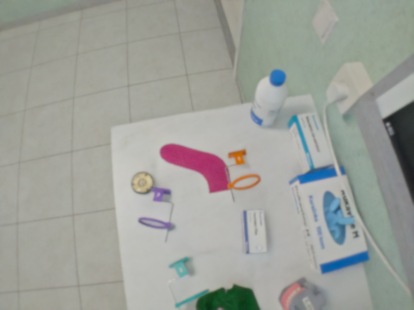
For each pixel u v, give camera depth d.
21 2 1.822
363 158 0.512
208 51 1.855
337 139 0.609
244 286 0.549
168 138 0.663
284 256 0.569
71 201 1.508
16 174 1.565
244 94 1.599
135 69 1.812
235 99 1.721
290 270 0.559
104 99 1.735
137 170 0.637
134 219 0.599
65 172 1.568
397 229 0.269
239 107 0.690
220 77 1.778
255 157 0.645
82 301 1.321
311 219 0.527
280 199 0.611
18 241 1.424
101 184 1.542
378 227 0.488
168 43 1.887
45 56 1.886
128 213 0.603
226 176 0.628
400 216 0.262
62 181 1.549
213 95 1.732
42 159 1.598
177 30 1.930
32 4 1.869
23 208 1.491
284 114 0.683
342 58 0.514
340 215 0.499
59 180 1.551
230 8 1.478
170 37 1.907
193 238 0.585
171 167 0.639
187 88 1.751
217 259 0.569
